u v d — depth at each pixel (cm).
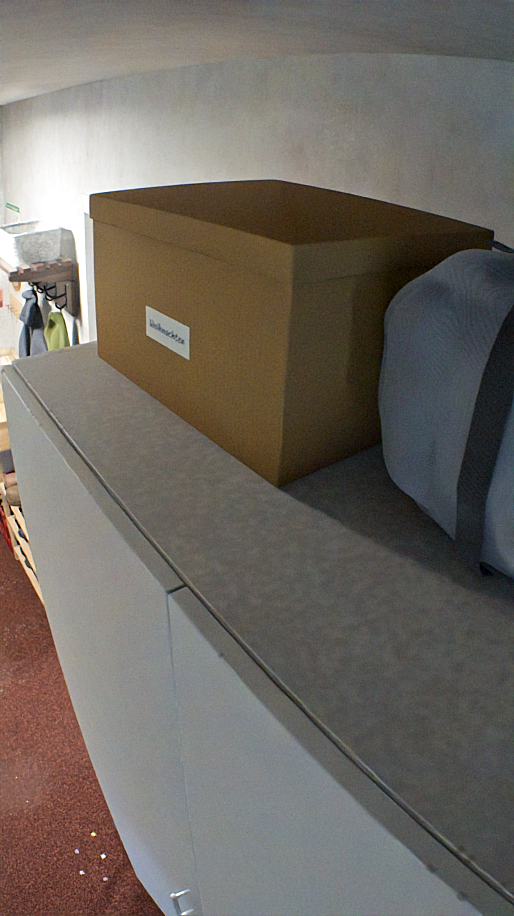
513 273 39.9
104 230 70.7
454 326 40.8
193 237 55.7
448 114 76.6
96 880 177.1
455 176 79.6
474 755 32.7
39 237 201.9
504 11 38.1
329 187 101.2
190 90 126.4
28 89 169.2
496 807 29.2
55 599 89.1
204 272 56.5
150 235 61.7
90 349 84.2
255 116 111.1
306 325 50.8
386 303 56.3
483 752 32.9
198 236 55.0
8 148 265.8
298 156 105.0
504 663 39.4
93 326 215.0
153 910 168.9
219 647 40.8
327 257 48.5
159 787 72.8
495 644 41.0
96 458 60.1
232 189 74.5
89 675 85.6
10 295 308.4
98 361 80.6
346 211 63.1
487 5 37.5
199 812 60.1
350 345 55.4
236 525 52.3
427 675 38.7
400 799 30.3
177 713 53.5
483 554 45.0
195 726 49.7
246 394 56.8
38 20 51.3
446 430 42.7
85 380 75.4
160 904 155.3
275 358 51.9
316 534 51.7
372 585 46.5
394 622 43.1
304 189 78.2
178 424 66.8
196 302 59.0
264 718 37.1
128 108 152.8
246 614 43.4
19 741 229.6
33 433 69.3
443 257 58.5
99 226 71.5
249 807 45.5
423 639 41.6
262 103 108.2
